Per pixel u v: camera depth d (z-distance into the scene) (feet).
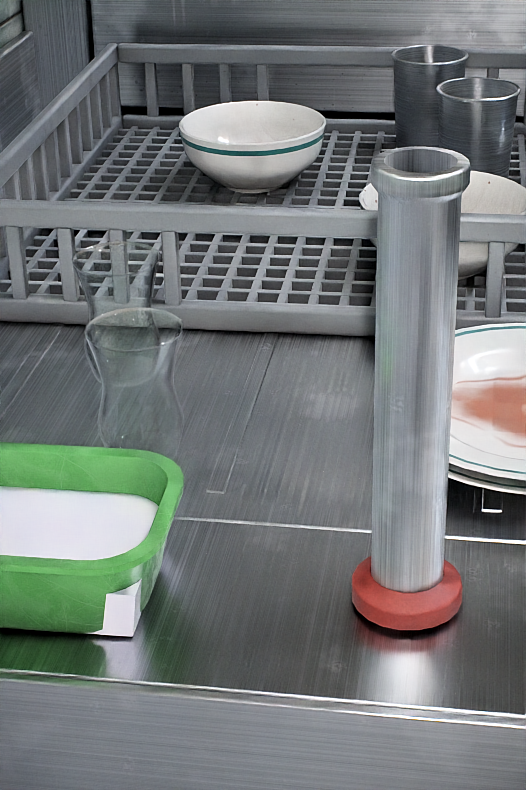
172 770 2.318
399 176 2.015
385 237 2.091
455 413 2.955
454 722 2.177
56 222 3.385
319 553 2.589
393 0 4.761
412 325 2.128
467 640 2.349
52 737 2.328
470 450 2.748
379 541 2.351
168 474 2.508
